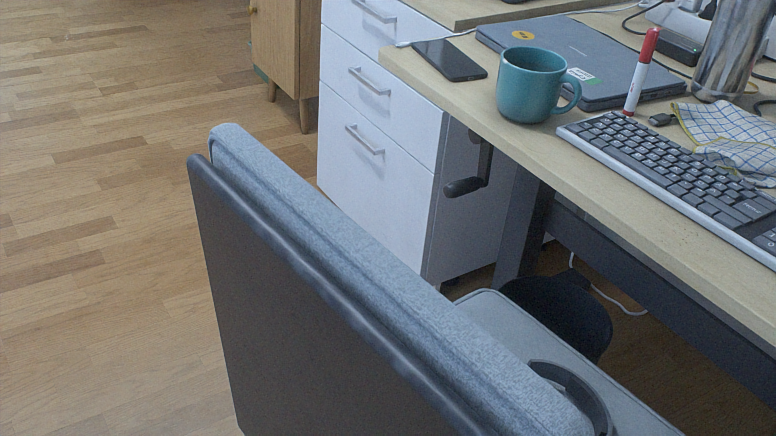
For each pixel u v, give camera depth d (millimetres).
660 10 1428
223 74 2757
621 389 1007
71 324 1631
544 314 1531
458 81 1139
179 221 1977
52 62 2719
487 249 1798
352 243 509
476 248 1769
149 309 1690
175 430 1422
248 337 679
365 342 469
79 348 1575
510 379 416
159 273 1796
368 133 1731
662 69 1190
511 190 1721
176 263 1833
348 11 1660
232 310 687
